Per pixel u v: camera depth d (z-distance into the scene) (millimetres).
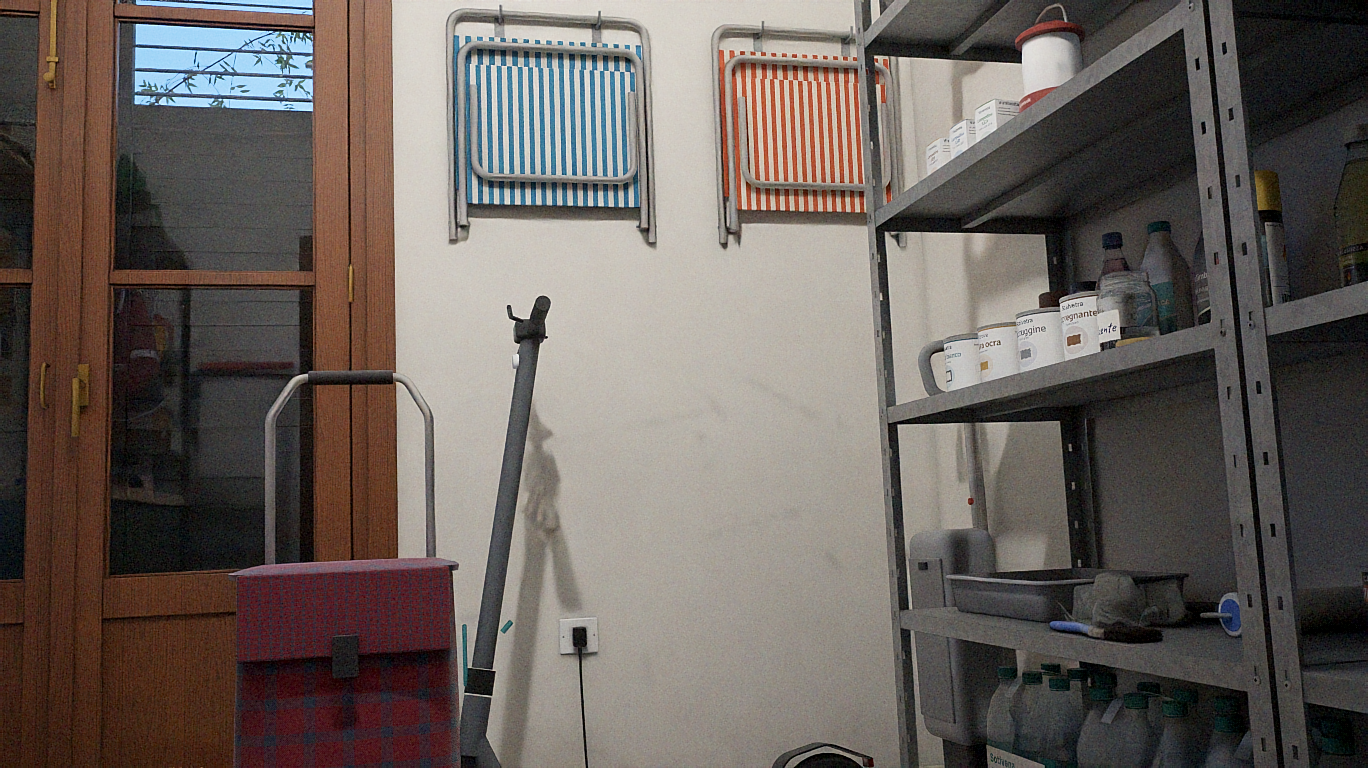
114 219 2656
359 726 1717
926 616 2079
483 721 2298
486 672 2316
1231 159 1305
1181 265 1888
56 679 2487
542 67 2881
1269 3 1354
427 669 1757
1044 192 2188
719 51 2992
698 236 2940
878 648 2910
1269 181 1432
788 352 2955
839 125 3019
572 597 2756
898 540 2244
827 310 2994
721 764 2786
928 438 3012
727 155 2966
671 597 2809
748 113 2965
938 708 2580
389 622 1728
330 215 2749
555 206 2867
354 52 2815
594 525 2789
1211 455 1991
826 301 2996
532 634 2725
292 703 1701
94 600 2532
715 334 2918
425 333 2757
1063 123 1801
